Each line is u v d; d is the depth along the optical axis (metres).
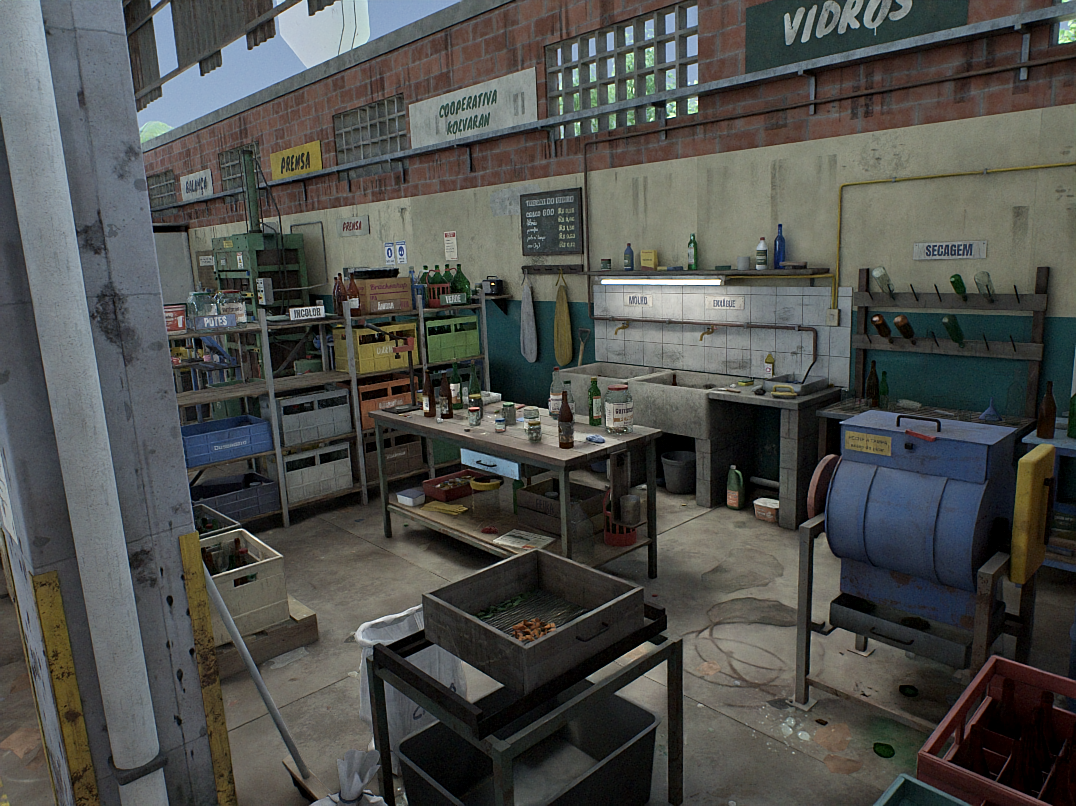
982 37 4.054
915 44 4.182
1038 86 3.943
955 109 4.246
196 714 1.986
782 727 2.846
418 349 5.958
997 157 4.122
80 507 1.653
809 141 4.881
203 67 12.482
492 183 7.238
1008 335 4.227
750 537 4.683
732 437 5.306
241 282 9.705
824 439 4.591
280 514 5.483
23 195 1.521
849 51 4.448
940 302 4.396
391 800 2.425
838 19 4.621
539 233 6.827
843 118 4.712
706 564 4.319
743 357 5.499
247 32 11.020
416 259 8.355
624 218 6.108
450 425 4.322
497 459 3.908
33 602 1.774
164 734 1.936
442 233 7.927
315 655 3.511
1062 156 3.906
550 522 4.206
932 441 2.559
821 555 4.371
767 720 2.891
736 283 5.451
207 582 2.181
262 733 2.945
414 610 2.901
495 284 7.193
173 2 12.964
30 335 1.639
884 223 4.622
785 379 5.125
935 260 4.443
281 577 3.516
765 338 5.342
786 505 4.770
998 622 2.802
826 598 3.848
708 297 5.625
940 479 2.577
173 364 8.039
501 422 4.342
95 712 1.816
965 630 2.834
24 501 1.666
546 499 4.197
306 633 3.605
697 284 5.688
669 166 5.706
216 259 10.052
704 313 5.684
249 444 4.988
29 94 1.494
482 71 7.079
